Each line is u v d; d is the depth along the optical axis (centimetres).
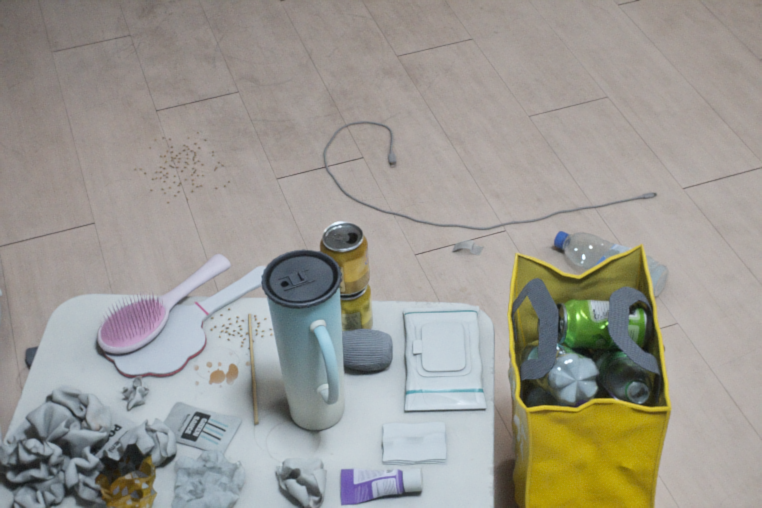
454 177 238.9
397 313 175.6
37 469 153.2
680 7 279.8
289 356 150.0
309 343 147.3
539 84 260.2
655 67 263.0
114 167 245.4
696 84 258.0
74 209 236.5
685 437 190.6
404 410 162.5
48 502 152.1
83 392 167.1
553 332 152.3
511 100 256.5
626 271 166.7
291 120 254.5
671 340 205.5
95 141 251.9
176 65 270.9
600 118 250.8
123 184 241.4
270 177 241.2
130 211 235.4
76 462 153.1
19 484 156.2
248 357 170.5
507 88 259.7
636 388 160.4
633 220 227.7
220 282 220.1
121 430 160.7
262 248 226.2
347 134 250.3
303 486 150.4
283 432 160.6
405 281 218.4
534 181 237.0
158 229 231.2
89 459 153.4
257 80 265.5
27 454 152.0
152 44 277.4
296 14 284.2
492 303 213.5
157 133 253.1
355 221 230.6
